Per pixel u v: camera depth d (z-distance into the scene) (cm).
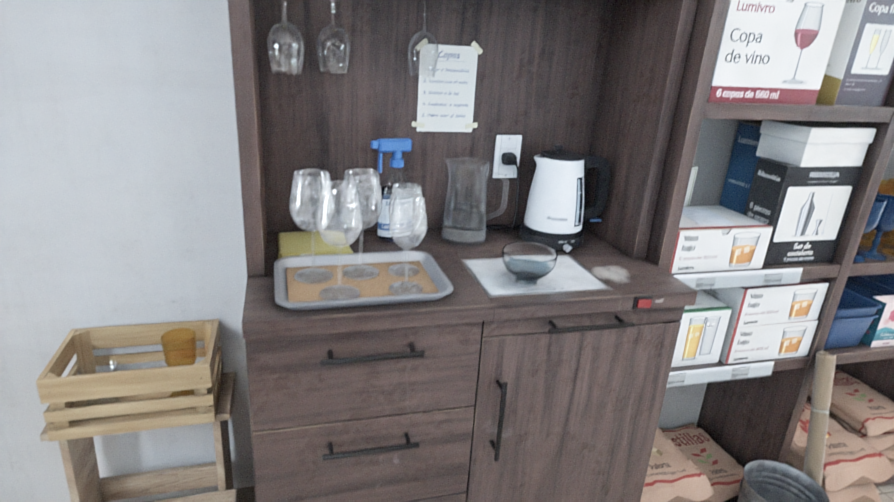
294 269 123.1
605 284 127.1
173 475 159.2
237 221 144.6
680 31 125.1
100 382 125.5
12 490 154.7
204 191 139.9
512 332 120.5
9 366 142.9
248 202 114.0
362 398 116.6
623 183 146.6
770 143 151.4
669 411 209.0
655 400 138.7
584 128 158.4
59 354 131.5
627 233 145.7
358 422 118.4
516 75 148.0
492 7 140.3
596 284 126.9
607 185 150.5
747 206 156.0
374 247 140.2
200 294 148.8
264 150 138.3
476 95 147.1
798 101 135.6
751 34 126.1
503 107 150.1
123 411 129.3
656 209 140.5
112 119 129.3
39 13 119.1
